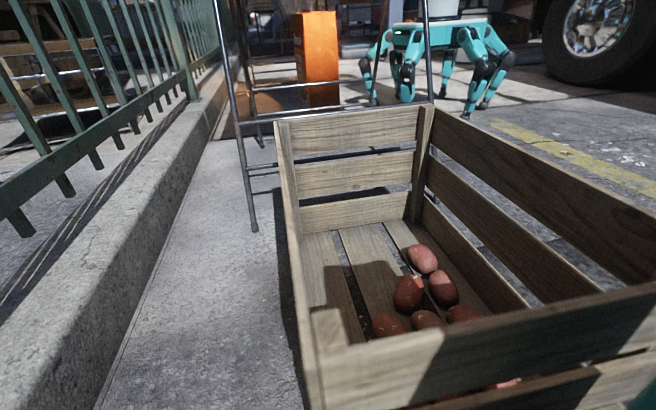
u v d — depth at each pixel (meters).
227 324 0.545
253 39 8.638
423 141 0.637
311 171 0.656
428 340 0.182
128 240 0.597
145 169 0.843
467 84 2.079
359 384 0.192
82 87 1.967
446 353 0.192
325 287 0.595
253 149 1.276
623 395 0.296
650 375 0.282
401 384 0.202
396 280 0.599
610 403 0.302
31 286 0.476
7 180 0.443
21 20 0.527
